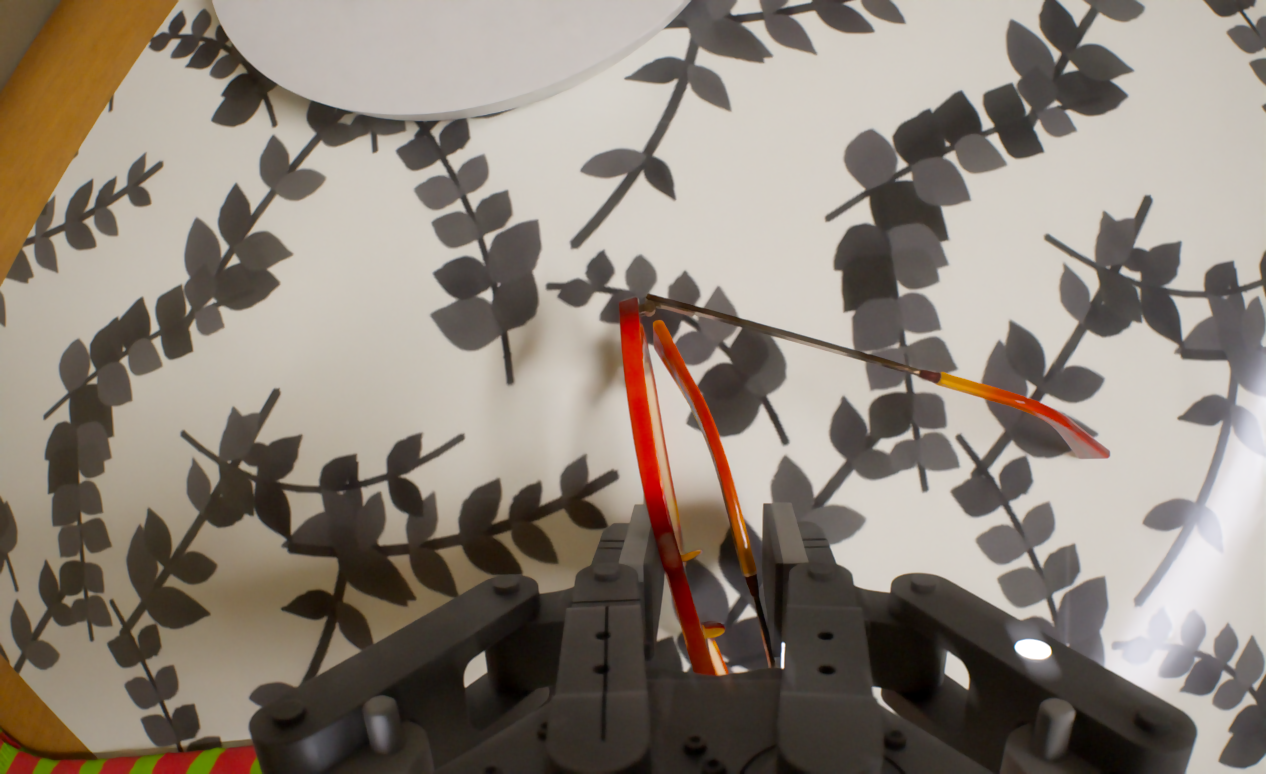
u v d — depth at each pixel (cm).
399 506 20.1
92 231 22.2
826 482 19.1
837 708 8.2
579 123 20.7
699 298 19.9
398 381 20.5
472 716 12.3
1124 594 17.9
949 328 19.1
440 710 11.0
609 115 20.7
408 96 19.5
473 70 19.4
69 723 20.6
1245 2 19.1
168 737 20.2
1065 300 18.9
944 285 19.3
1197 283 18.5
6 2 22.1
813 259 19.7
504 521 19.8
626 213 20.3
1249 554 17.6
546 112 20.9
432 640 11.4
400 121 21.3
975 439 18.8
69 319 22.0
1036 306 18.9
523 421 20.0
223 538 20.6
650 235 20.2
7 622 21.2
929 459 18.9
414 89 19.5
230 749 19.6
